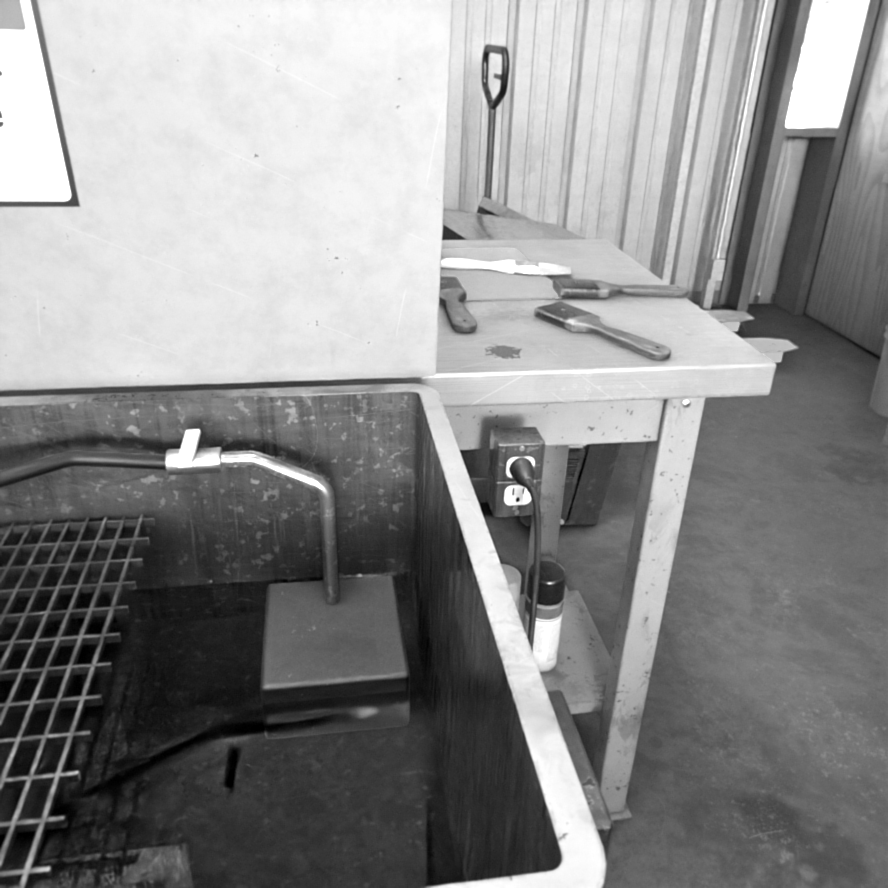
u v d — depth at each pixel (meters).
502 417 1.056
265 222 0.726
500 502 0.981
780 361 3.438
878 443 2.845
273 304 0.771
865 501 2.486
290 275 0.758
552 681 1.426
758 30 3.444
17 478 0.700
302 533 0.890
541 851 0.409
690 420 1.094
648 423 1.095
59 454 0.724
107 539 0.856
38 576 0.863
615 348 1.045
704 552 2.214
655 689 1.747
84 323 0.753
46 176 0.676
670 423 1.091
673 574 2.120
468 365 0.977
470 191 3.775
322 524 0.804
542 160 3.761
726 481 2.569
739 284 4.118
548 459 1.697
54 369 0.774
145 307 0.754
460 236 2.036
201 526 0.866
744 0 3.574
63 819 0.524
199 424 0.811
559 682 1.424
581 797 0.398
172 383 0.802
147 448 0.814
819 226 3.917
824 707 1.716
